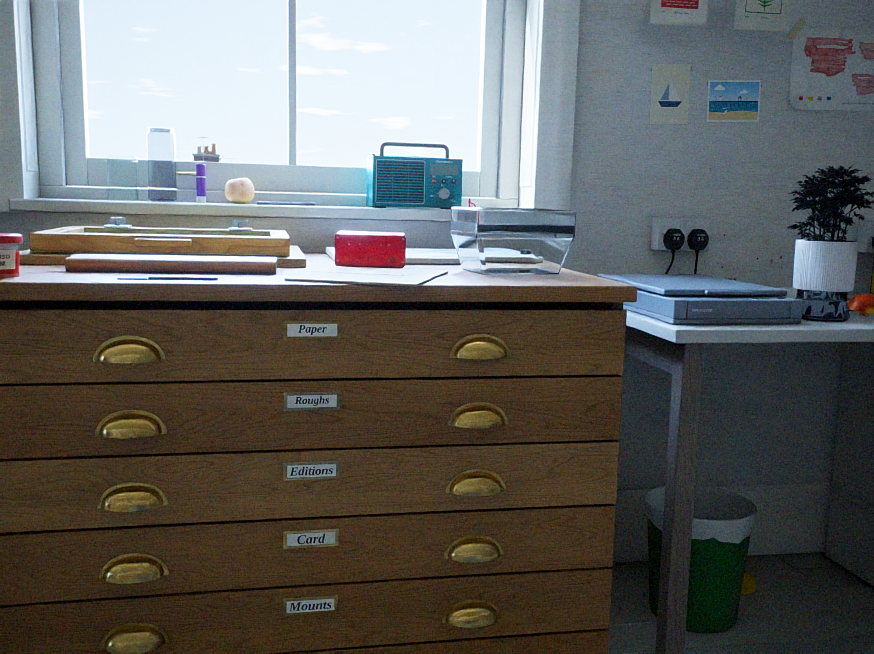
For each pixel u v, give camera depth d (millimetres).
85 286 1291
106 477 1350
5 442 1314
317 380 1397
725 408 2416
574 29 2151
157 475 1364
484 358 1409
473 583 1495
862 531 2313
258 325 1359
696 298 1760
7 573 1344
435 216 2152
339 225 2138
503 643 1523
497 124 2316
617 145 2244
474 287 1405
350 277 1430
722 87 2273
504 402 1457
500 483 1467
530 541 1504
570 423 1485
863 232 2389
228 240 1642
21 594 1352
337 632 1461
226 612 1419
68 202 1987
